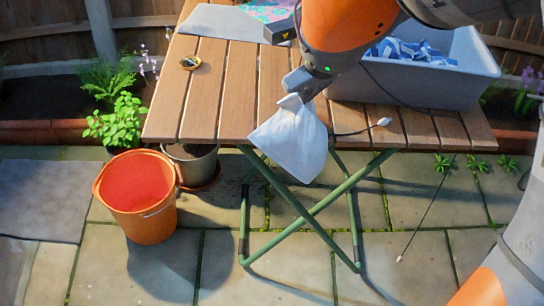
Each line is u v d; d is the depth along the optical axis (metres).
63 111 1.788
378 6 0.462
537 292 0.194
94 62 1.934
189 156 1.489
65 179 1.619
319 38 0.540
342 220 1.525
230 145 1.759
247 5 1.128
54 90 1.884
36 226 1.455
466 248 1.431
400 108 0.856
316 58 0.586
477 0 0.306
